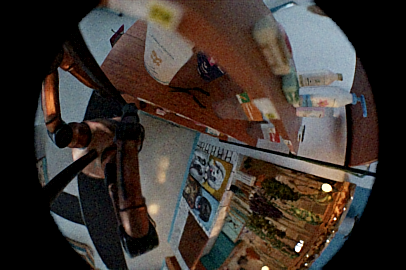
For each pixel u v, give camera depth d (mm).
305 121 605
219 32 59
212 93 493
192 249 1124
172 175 1735
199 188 1399
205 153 1517
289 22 701
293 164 618
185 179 1817
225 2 56
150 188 1507
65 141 187
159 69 253
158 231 1634
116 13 563
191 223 1352
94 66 99
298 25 593
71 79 551
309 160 406
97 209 927
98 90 275
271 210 661
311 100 189
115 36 200
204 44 71
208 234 1023
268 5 1057
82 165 233
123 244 114
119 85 255
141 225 155
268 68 117
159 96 346
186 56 191
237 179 1088
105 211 1015
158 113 670
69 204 570
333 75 164
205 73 403
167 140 1608
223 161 1183
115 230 1078
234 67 91
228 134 607
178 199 1829
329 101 149
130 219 142
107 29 634
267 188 745
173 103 384
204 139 1685
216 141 1422
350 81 254
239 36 74
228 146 1215
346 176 275
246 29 80
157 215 1611
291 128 262
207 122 499
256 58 95
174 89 376
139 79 292
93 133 350
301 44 621
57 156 526
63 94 512
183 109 413
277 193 670
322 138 480
